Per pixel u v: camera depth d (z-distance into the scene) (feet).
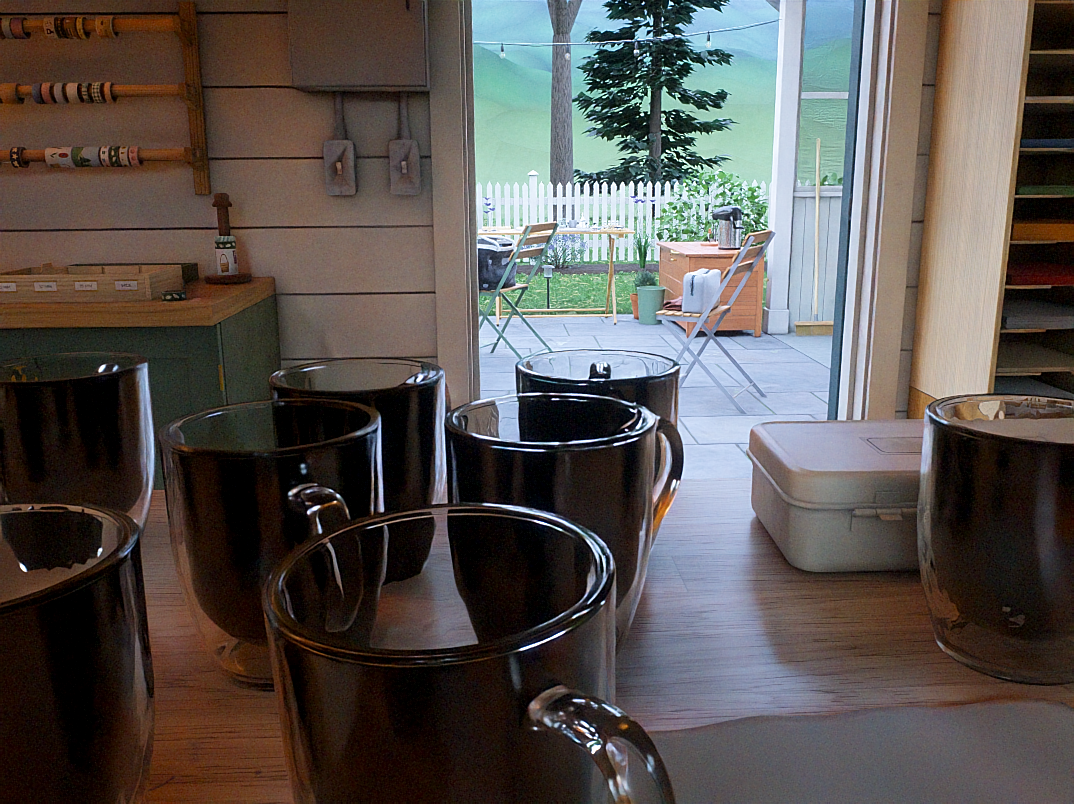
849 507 1.468
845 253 7.271
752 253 14.550
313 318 6.487
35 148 6.139
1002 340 6.729
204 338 5.094
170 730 1.103
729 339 20.860
